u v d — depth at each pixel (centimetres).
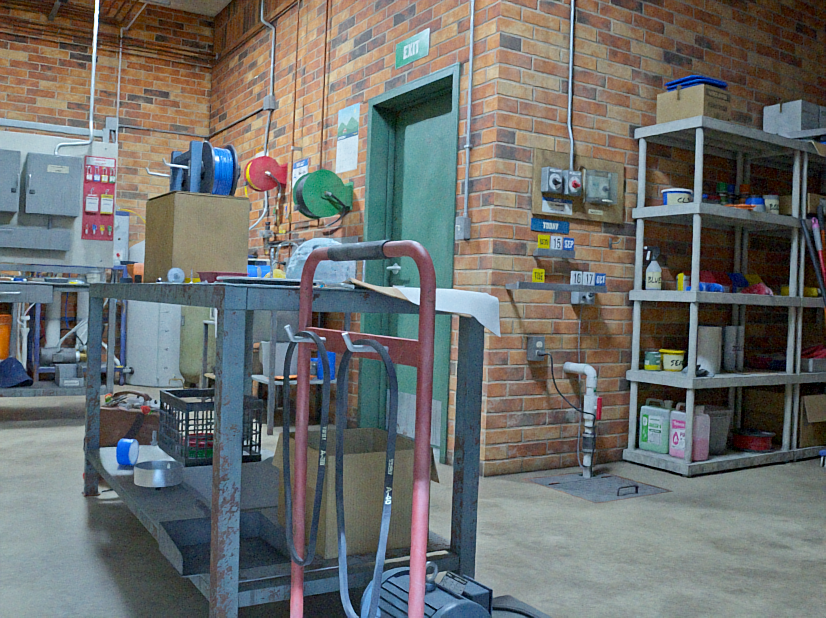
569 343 401.8
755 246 481.2
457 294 195.4
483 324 193.2
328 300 179.8
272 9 631.2
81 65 704.0
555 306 396.2
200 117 763.1
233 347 168.3
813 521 310.8
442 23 416.3
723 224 461.7
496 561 253.6
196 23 757.9
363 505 198.1
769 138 413.4
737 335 447.9
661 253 436.2
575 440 405.9
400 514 203.5
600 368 413.8
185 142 756.2
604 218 410.3
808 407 438.2
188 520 198.8
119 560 239.5
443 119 441.1
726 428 414.2
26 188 486.7
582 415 408.0
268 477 275.4
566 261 399.2
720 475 395.1
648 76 427.6
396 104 473.9
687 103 402.5
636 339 419.3
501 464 380.9
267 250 605.7
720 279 435.6
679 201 412.9
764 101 483.0
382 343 126.7
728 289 427.5
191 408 289.1
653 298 407.6
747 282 437.5
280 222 602.2
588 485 365.5
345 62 514.3
